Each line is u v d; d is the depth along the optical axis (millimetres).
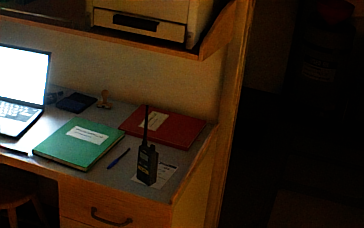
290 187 3053
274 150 3404
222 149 2098
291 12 3781
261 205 2878
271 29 3886
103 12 1600
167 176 1741
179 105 2105
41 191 2574
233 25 1863
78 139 1852
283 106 3786
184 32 1546
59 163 1744
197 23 1535
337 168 3275
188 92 2067
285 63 3963
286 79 4262
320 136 3624
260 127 3650
